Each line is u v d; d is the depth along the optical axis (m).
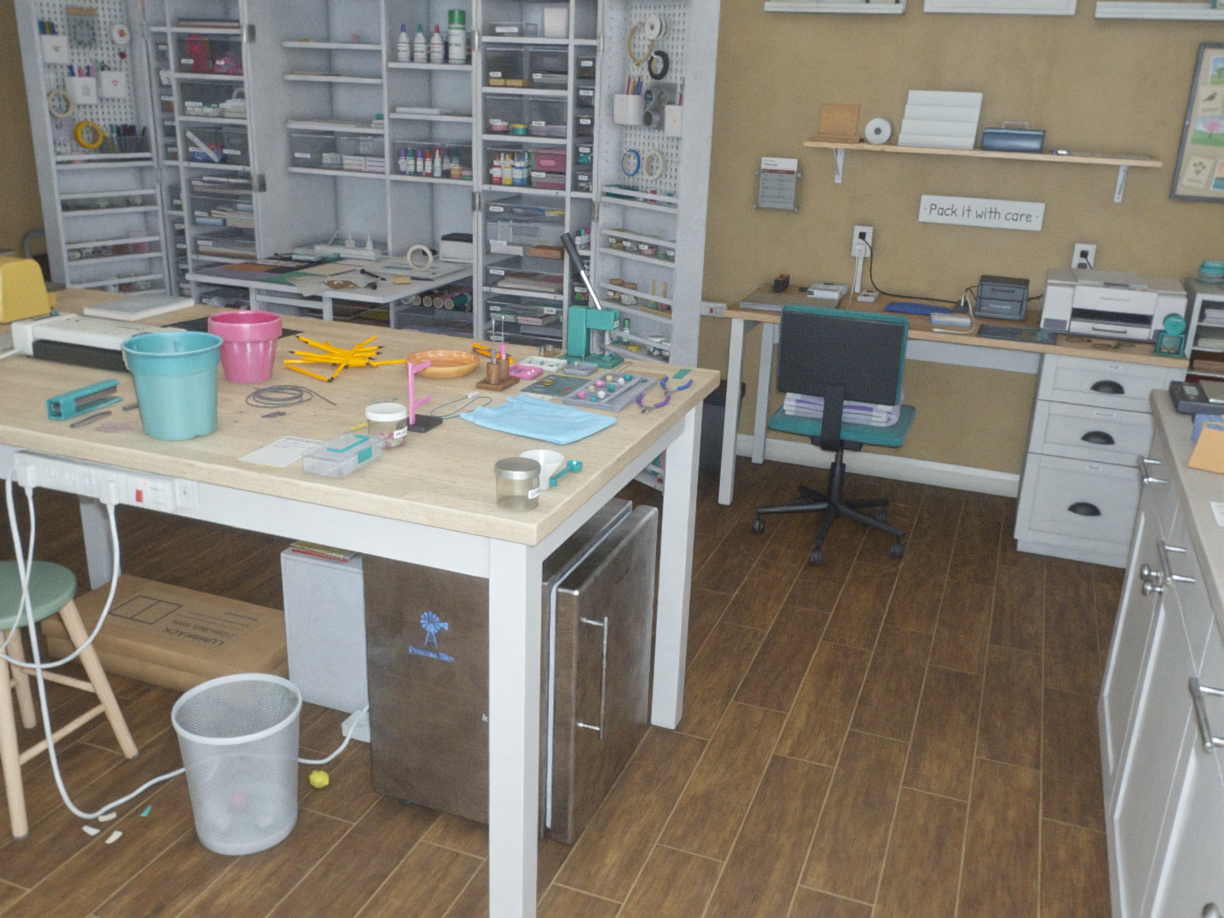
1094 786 2.558
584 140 4.098
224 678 2.318
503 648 1.716
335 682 2.715
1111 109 3.848
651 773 2.540
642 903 2.139
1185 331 3.704
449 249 4.522
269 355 2.237
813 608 3.370
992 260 4.135
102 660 2.862
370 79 4.411
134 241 4.656
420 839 2.293
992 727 2.778
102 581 3.268
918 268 4.239
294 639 2.721
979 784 2.548
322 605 2.655
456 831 2.320
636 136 3.926
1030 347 3.572
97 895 2.104
